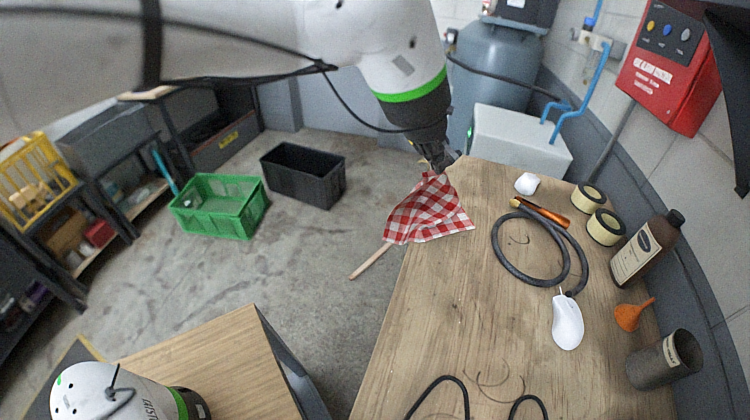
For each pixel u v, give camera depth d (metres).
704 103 0.271
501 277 0.454
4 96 0.070
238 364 0.456
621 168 0.577
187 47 0.167
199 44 0.174
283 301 1.388
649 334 0.339
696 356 0.215
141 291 1.379
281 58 0.251
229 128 2.286
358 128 2.622
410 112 0.310
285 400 0.415
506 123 0.958
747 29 0.094
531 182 0.610
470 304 0.419
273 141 2.632
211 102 2.621
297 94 2.523
